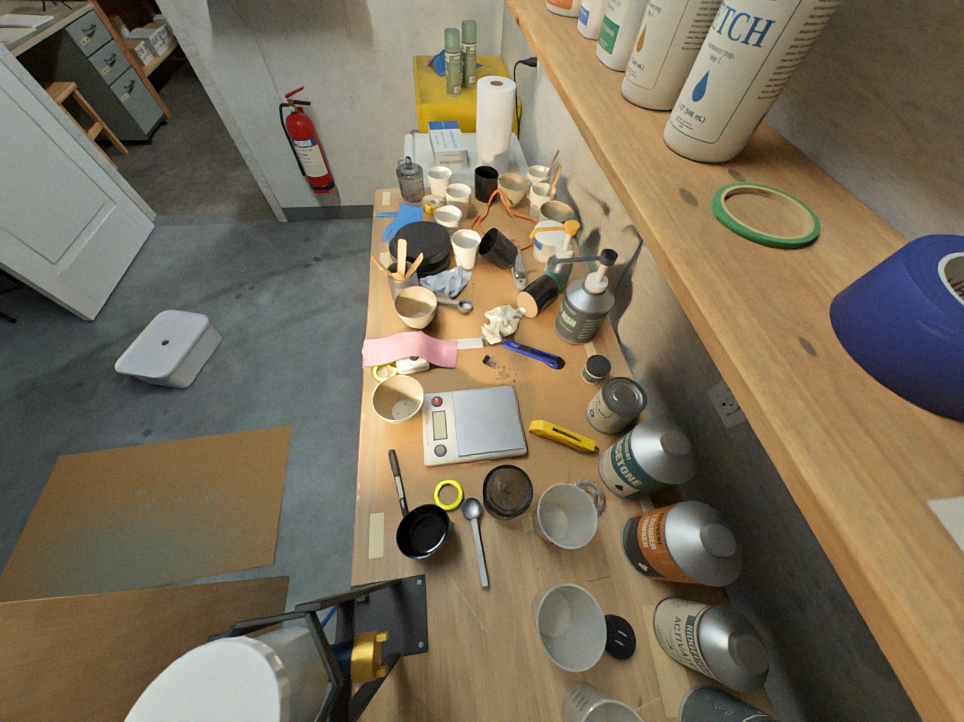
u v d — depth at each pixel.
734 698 0.435
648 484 0.512
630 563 0.552
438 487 0.596
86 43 2.305
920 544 0.163
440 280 0.841
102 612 0.614
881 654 0.348
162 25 3.214
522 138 1.481
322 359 1.776
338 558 1.305
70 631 0.562
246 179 2.597
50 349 1.732
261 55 1.610
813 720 0.425
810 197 0.323
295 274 2.091
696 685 0.479
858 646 0.368
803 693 0.435
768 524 0.462
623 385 0.623
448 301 0.816
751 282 0.256
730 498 0.524
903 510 0.171
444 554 0.550
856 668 0.372
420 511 0.534
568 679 0.476
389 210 1.023
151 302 1.923
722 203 0.300
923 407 0.203
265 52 1.603
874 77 0.311
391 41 1.629
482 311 0.828
